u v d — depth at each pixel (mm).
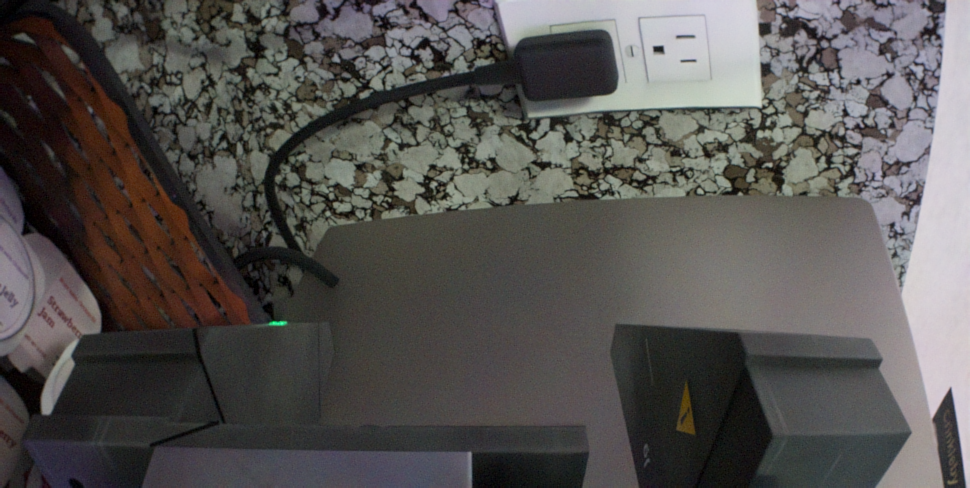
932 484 200
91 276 199
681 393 127
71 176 162
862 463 94
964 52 242
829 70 258
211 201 300
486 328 284
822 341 99
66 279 183
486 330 283
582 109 296
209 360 90
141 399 82
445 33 274
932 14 217
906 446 211
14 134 143
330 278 320
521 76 266
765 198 301
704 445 114
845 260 268
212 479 70
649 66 270
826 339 100
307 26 273
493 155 333
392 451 76
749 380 95
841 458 92
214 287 209
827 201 292
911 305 392
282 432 76
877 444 91
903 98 258
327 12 266
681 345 127
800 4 234
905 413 218
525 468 80
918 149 279
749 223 292
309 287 329
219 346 95
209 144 292
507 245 314
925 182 295
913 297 386
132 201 174
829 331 247
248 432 76
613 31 258
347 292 319
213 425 76
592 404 250
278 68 295
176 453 72
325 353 174
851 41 242
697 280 277
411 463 75
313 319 313
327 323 176
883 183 302
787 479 95
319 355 167
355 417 270
